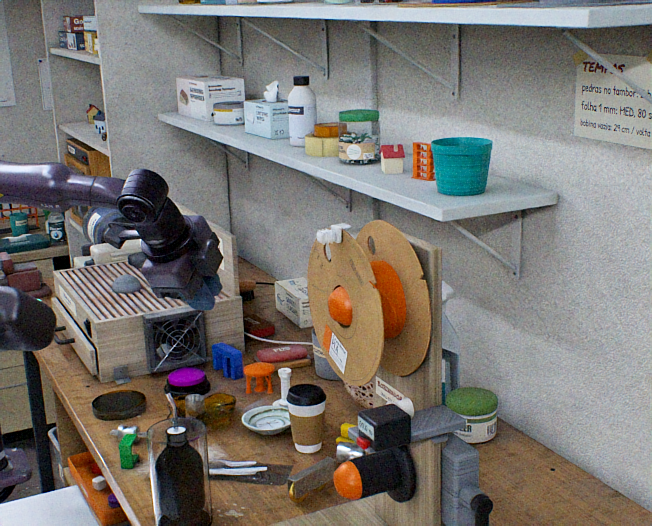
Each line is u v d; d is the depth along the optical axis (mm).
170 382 1836
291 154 1911
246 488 1490
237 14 1923
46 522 1570
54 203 1107
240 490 1485
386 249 1181
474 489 1189
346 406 1769
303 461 1569
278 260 2597
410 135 1876
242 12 1898
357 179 1644
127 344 1913
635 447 1435
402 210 1951
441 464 1215
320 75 2190
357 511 1381
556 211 1514
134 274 2189
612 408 1468
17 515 1594
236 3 2172
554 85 1471
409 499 1258
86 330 1931
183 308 1940
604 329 1456
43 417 2663
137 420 1739
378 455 1257
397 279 1161
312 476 1446
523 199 1470
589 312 1481
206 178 2814
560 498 1432
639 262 1367
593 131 1405
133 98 2659
